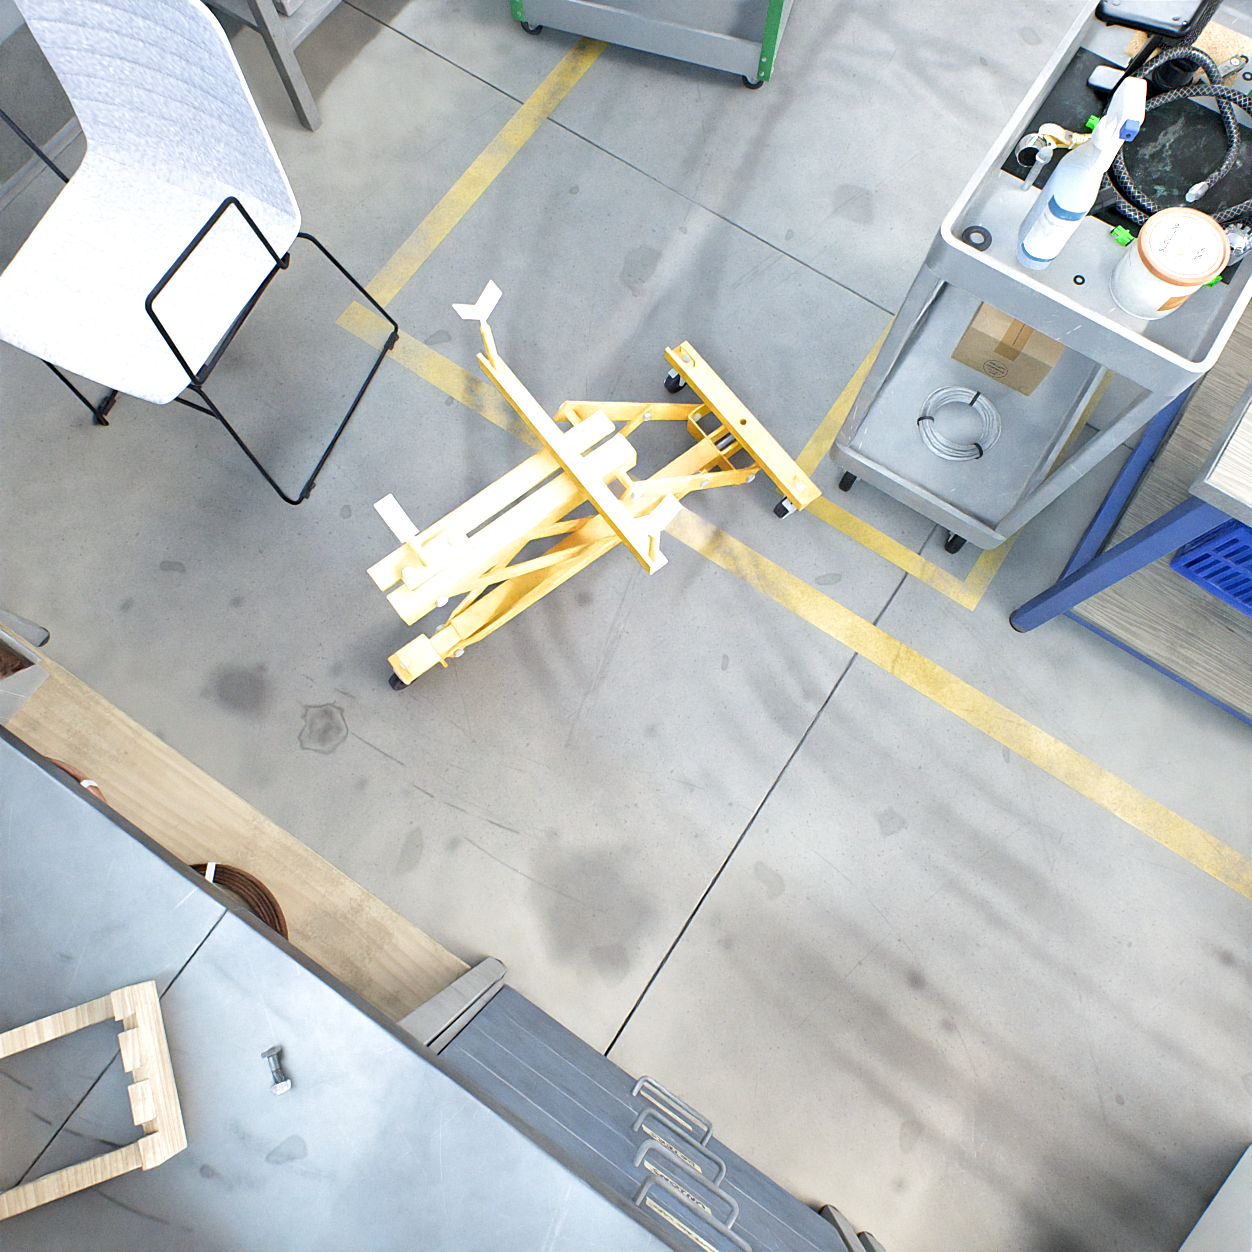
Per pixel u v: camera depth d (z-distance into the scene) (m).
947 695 1.927
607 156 2.278
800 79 2.343
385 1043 0.916
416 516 2.025
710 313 2.164
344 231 2.216
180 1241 0.870
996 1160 1.699
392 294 2.171
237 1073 0.908
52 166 1.676
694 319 2.159
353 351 2.131
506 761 1.885
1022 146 1.300
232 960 0.935
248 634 1.952
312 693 1.919
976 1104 1.724
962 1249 1.662
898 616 1.972
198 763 1.880
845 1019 1.761
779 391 2.111
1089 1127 1.715
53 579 1.981
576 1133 1.111
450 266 2.192
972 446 1.896
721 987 1.774
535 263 2.196
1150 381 1.239
